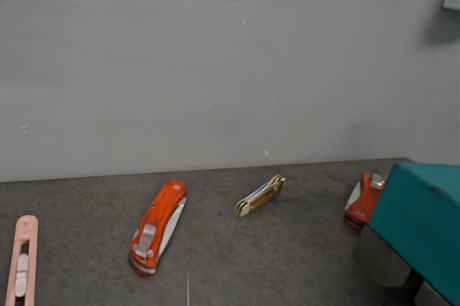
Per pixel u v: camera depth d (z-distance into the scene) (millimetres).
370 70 389
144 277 229
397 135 441
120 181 335
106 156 343
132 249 236
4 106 298
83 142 330
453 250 192
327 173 389
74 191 313
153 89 328
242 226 287
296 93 374
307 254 263
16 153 317
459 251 189
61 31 287
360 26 363
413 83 414
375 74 393
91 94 314
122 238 261
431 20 384
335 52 367
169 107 340
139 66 316
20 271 211
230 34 327
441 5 380
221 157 381
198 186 339
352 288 236
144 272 228
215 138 369
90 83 310
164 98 335
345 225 301
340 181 374
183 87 336
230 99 355
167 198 297
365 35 369
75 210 287
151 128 344
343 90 390
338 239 283
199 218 292
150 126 343
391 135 438
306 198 336
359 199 324
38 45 286
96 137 332
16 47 282
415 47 393
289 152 404
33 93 300
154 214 275
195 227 281
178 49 319
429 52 402
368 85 397
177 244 260
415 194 217
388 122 428
